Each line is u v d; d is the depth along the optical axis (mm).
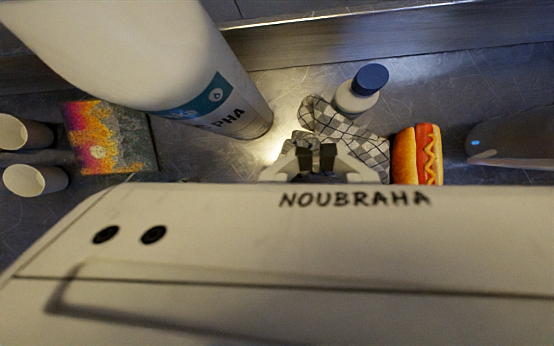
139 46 67
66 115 269
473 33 192
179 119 120
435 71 230
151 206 63
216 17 220
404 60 230
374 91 150
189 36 74
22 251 324
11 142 269
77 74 72
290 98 247
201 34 77
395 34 186
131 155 273
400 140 217
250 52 202
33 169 283
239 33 171
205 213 59
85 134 272
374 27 174
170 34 70
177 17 70
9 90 257
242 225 54
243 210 58
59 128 277
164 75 77
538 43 218
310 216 54
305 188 63
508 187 56
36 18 54
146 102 87
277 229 52
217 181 276
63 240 56
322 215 54
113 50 65
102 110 264
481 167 248
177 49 73
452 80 231
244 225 54
